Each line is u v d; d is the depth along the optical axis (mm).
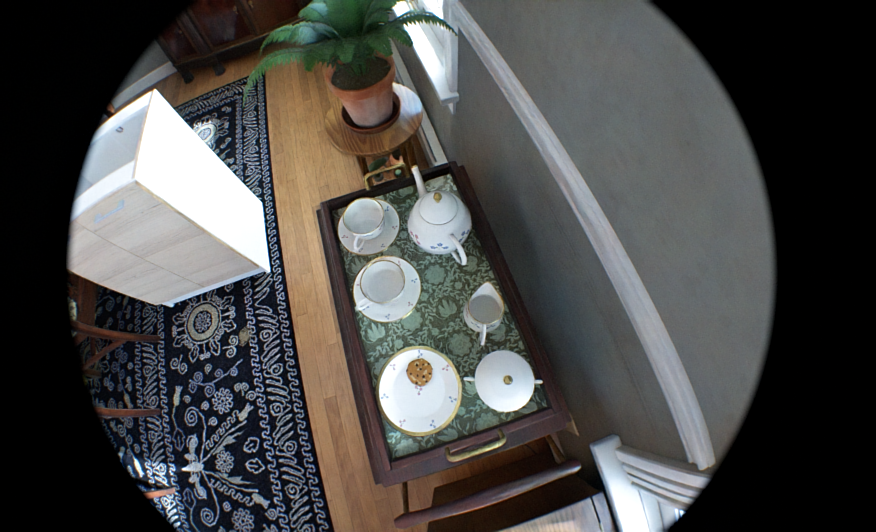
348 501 1149
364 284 631
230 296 1498
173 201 934
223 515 1145
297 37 619
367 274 636
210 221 1125
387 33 554
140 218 895
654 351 433
